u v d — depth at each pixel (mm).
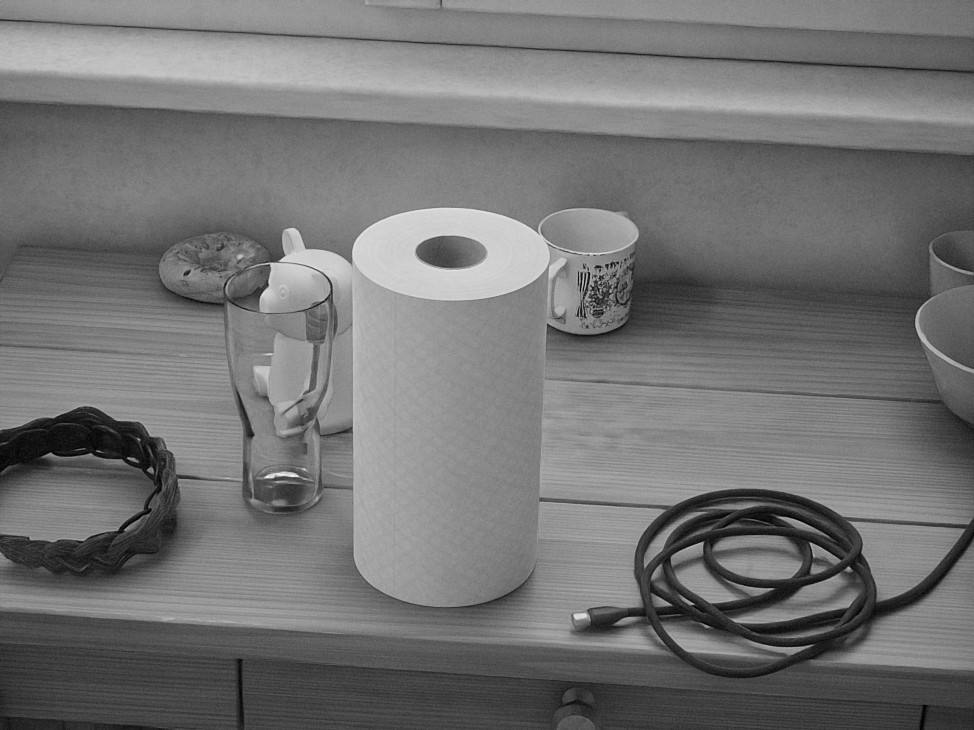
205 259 1915
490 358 1456
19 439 1669
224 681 1608
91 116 1915
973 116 1825
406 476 1500
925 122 1820
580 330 1851
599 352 1837
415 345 1449
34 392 1764
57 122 1920
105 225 1965
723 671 1497
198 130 1914
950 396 1729
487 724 1610
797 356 1839
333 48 1908
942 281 1840
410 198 1931
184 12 1922
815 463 1707
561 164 1905
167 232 1964
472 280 1451
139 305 1882
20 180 1950
